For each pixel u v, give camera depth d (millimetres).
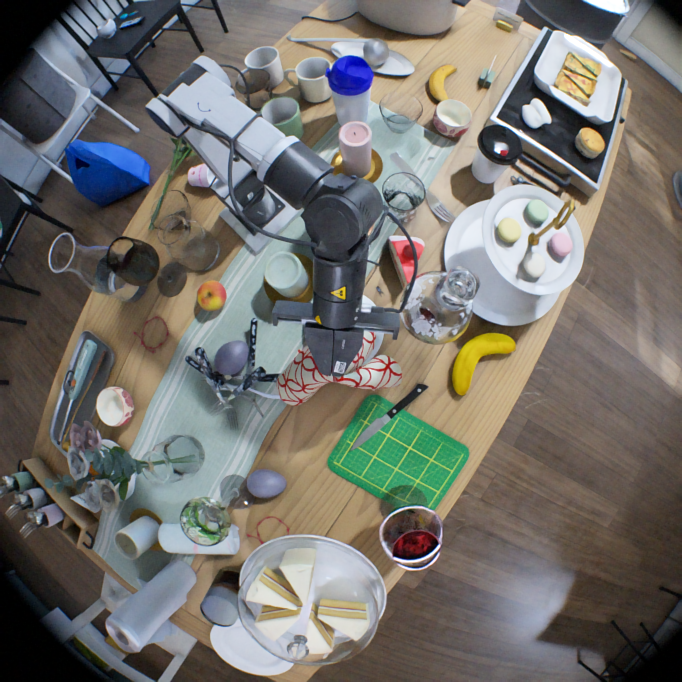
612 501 1445
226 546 665
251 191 651
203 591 716
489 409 759
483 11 872
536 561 1423
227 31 1695
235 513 739
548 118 724
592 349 1517
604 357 1513
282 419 759
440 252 791
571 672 1324
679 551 1394
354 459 748
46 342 1529
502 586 1412
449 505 740
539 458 1474
